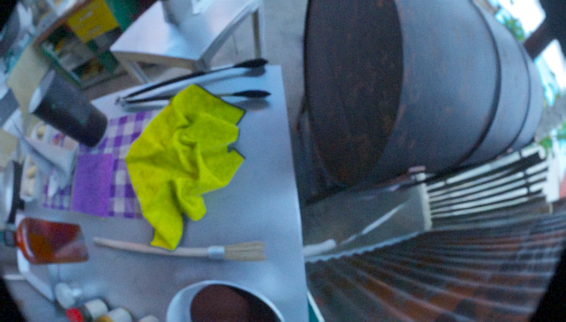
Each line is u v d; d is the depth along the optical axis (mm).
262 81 395
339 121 436
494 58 171
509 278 160
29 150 199
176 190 275
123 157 333
